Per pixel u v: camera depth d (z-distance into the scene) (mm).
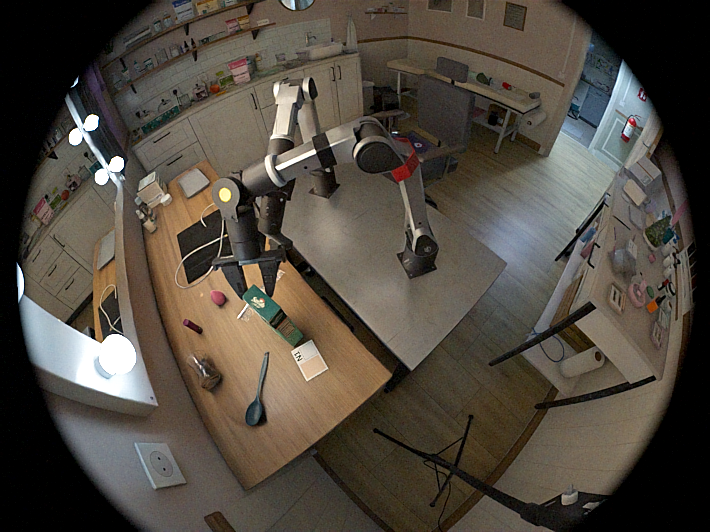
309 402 512
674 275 486
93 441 160
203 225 835
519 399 1105
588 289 589
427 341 572
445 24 2063
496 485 781
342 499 769
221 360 568
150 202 927
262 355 575
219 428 475
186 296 677
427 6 1973
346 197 856
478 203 1907
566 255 1560
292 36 1789
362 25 2100
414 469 979
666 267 533
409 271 675
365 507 852
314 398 517
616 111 1762
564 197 1953
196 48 1223
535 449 780
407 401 1171
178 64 1321
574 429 646
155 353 497
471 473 930
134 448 232
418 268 657
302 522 440
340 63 1928
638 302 464
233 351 581
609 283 535
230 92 1507
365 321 610
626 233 637
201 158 1725
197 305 658
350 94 2277
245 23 1370
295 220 810
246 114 1746
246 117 1765
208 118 1545
